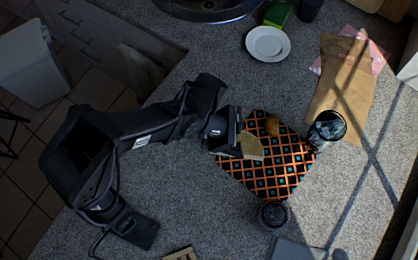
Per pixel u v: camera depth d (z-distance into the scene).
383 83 0.916
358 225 0.760
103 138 0.433
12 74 1.444
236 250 0.743
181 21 1.002
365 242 0.742
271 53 0.948
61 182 0.399
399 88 0.910
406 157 0.826
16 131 1.787
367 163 0.822
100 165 0.394
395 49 0.967
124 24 1.122
